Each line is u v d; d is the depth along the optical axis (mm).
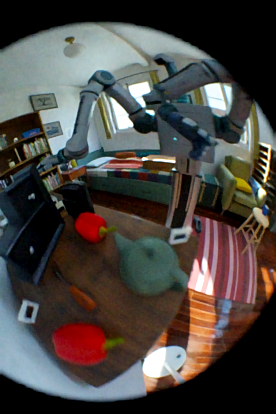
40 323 128
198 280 573
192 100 688
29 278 208
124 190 1855
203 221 1010
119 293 172
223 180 849
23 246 214
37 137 1379
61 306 165
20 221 233
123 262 168
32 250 234
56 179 1748
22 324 117
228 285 348
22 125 1143
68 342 67
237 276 330
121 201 1804
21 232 213
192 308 420
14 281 220
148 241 173
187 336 241
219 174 1003
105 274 213
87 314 147
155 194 1489
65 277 223
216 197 977
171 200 691
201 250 768
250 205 451
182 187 571
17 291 193
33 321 127
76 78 1067
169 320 99
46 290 198
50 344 88
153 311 125
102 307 156
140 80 972
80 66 684
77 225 268
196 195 524
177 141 316
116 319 131
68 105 1567
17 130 1122
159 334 84
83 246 289
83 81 1249
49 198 309
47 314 148
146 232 274
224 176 808
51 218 350
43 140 1347
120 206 1703
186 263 173
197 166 428
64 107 1534
